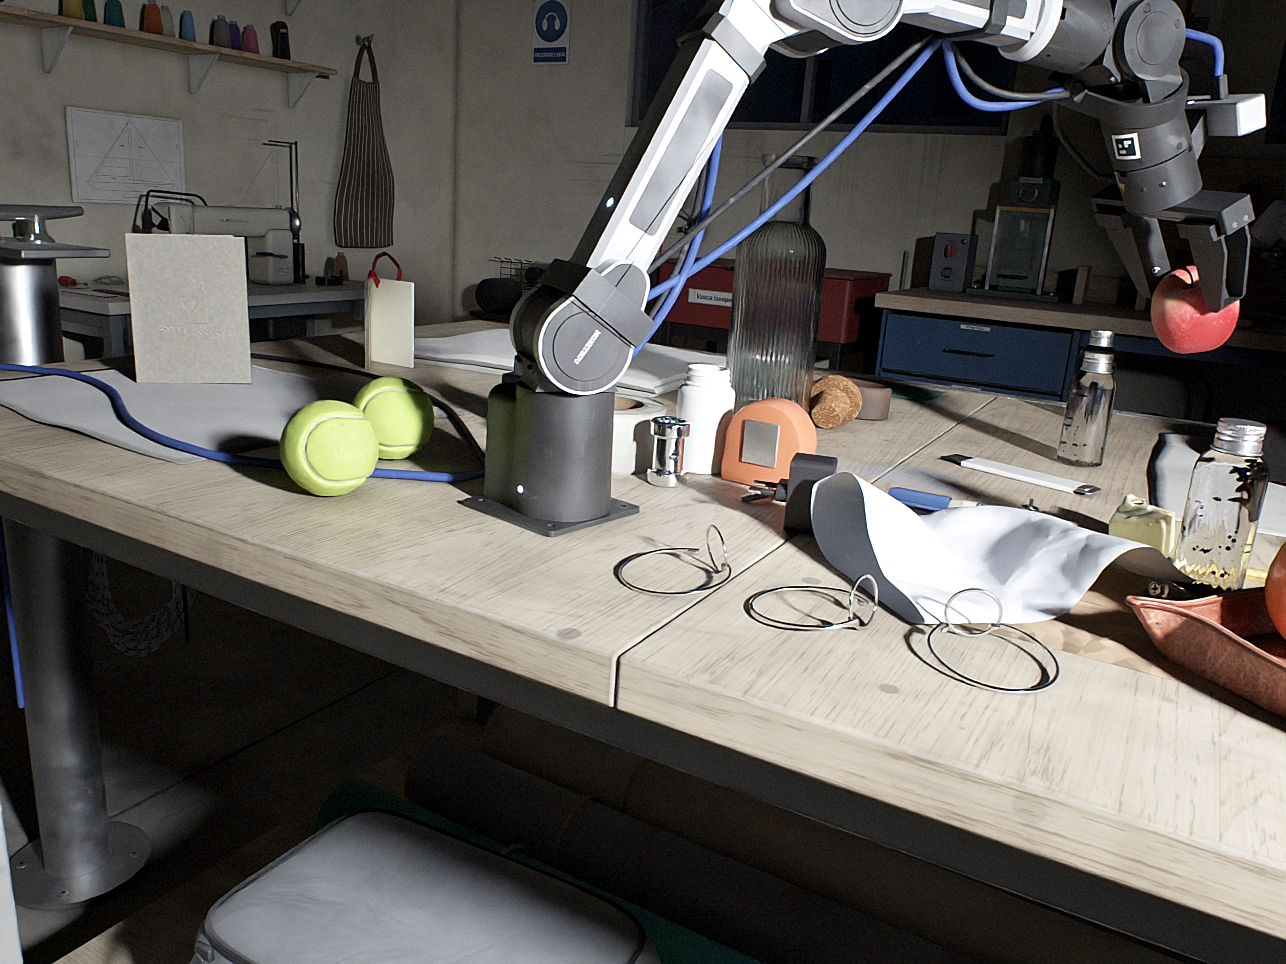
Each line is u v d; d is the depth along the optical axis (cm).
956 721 42.9
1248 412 326.2
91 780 153.8
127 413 84.5
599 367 61.6
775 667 46.9
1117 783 38.7
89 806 154.3
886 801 41.4
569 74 430.2
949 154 357.7
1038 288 323.5
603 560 59.6
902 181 368.0
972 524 66.3
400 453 77.0
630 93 420.7
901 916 127.2
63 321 302.3
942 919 124.8
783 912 121.6
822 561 62.0
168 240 98.2
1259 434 57.6
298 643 244.3
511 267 466.6
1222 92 74.1
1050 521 62.2
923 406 118.2
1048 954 118.6
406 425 75.6
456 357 121.9
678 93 60.9
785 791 49.0
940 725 42.4
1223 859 35.0
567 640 48.6
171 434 81.0
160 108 337.0
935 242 340.1
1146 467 93.9
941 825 45.1
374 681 227.9
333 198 410.8
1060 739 41.9
